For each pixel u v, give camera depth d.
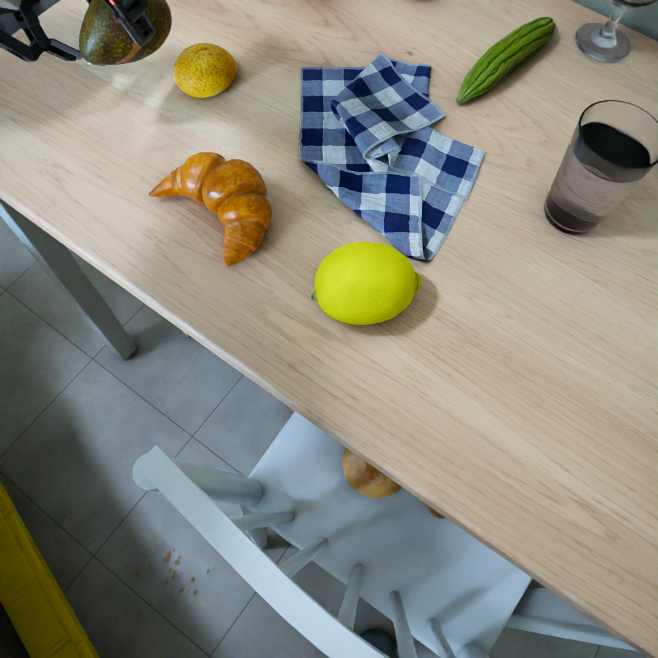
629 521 0.476
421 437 0.503
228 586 1.117
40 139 0.635
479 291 0.566
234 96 0.668
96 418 1.252
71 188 0.607
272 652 1.070
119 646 1.066
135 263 0.570
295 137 0.644
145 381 1.292
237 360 0.530
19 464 1.205
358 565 0.703
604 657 1.076
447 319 0.552
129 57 0.553
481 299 0.562
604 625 0.452
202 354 1.323
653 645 0.436
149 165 0.622
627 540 0.469
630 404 0.520
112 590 1.107
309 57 0.699
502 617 0.698
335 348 0.537
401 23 0.731
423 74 0.683
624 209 0.614
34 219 0.595
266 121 0.653
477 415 0.513
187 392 1.283
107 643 1.067
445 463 0.494
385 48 0.710
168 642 1.072
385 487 0.720
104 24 0.523
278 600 0.339
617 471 0.494
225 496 0.575
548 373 0.531
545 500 0.482
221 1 0.741
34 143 0.633
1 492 0.986
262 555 0.350
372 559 0.723
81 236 0.582
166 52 0.698
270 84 0.678
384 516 0.746
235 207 0.546
